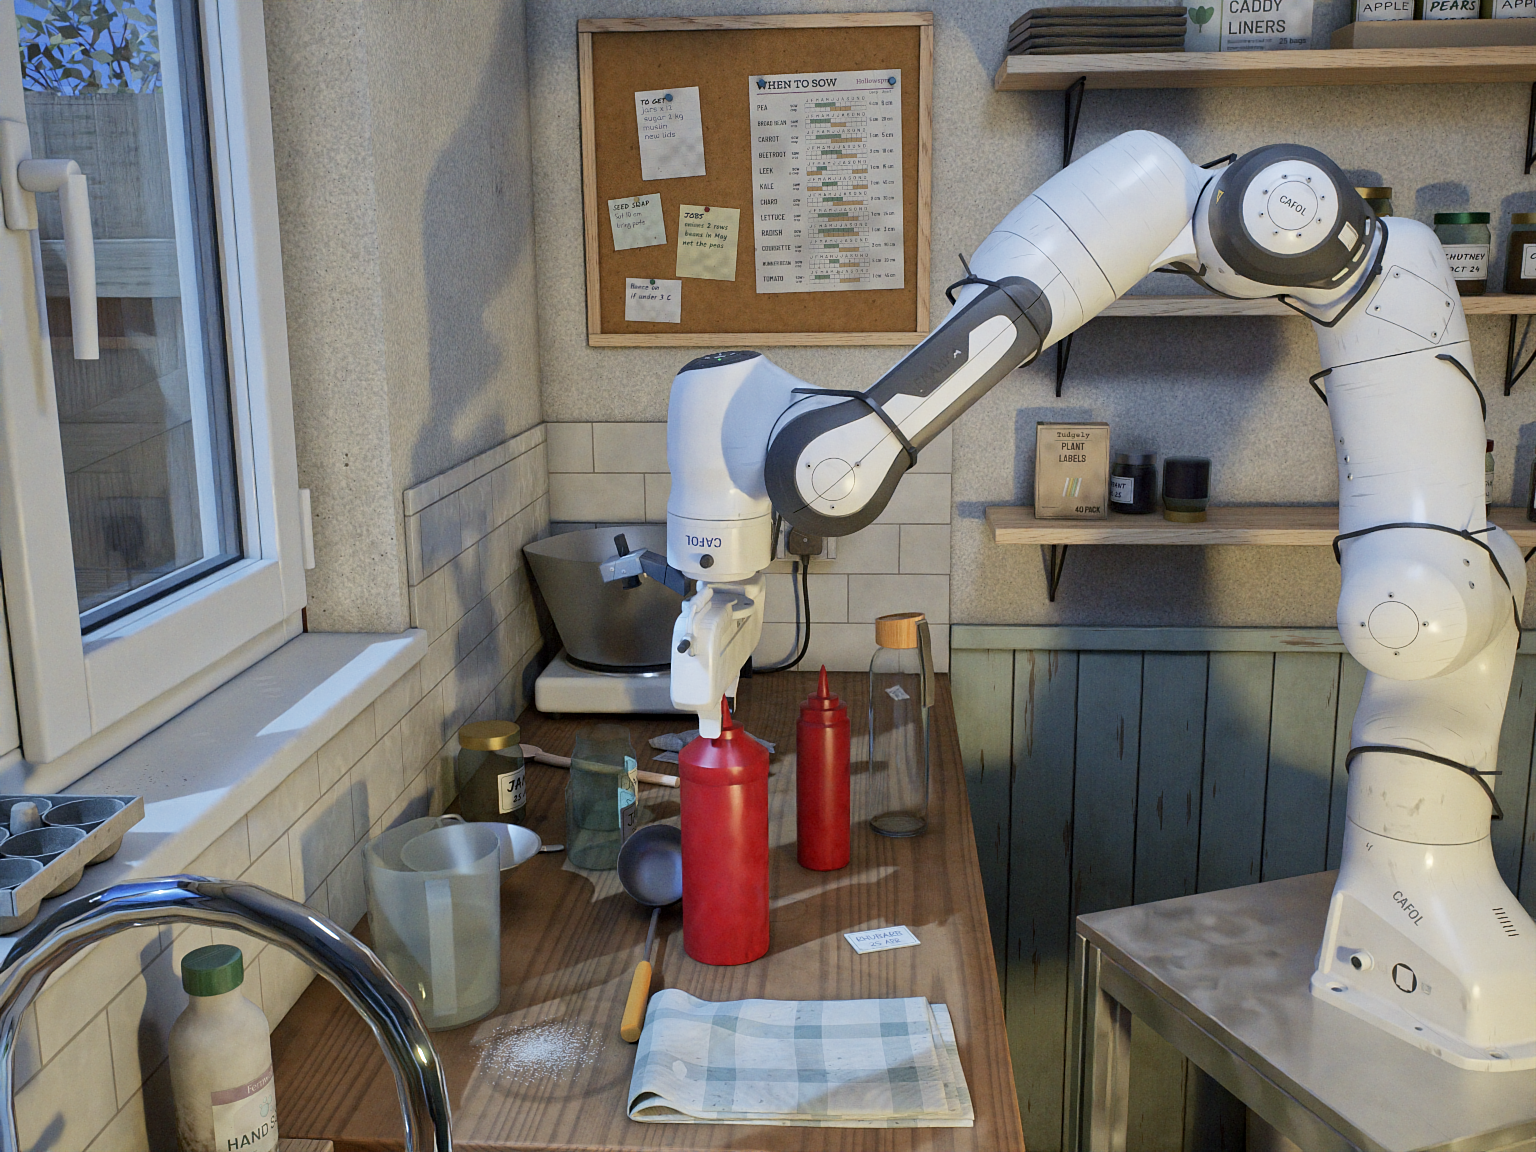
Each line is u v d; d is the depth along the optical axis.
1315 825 2.256
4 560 1.023
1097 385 2.153
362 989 0.701
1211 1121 2.367
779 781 1.792
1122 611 2.218
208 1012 0.979
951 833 1.626
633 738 1.957
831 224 2.125
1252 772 2.246
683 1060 1.150
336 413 1.527
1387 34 1.924
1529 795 2.223
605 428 2.210
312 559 1.516
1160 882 2.292
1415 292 1.146
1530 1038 1.156
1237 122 2.066
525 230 2.108
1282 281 1.134
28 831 0.948
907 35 2.067
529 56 2.117
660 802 1.727
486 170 1.897
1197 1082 2.356
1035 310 1.152
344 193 1.481
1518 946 1.170
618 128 2.121
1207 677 2.229
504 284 1.992
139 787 1.119
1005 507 2.180
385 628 1.570
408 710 1.569
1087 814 2.279
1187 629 2.195
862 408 1.143
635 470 2.220
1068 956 2.331
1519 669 2.185
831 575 2.231
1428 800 1.194
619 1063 1.169
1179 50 1.890
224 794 1.106
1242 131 2.068
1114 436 2.166
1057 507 2.075
